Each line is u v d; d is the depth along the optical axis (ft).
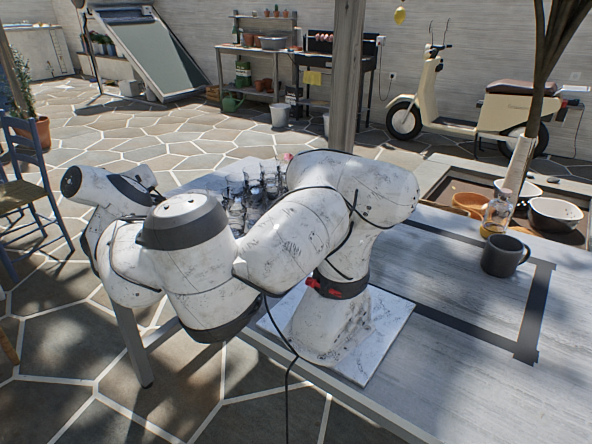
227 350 5.928
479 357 2.582
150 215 1.523
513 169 6.766
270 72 18.919
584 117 12.439
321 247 1.710
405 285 3.227
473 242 3.797
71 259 7.977
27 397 5.219
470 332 2.774
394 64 15.243
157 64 19.153
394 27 14.643
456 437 2.111
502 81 11.778
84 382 5.444
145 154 13.302
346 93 6.209
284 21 17.260
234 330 1.705
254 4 17.785
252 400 5.192
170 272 1.526
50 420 4.937
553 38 5.631
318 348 2.514
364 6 5.748
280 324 2.789
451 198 8.069
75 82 24.501
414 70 14.896
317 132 15.531
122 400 5.188
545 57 5.807
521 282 3.265
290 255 1.567
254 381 5.450
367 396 2.327
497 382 2.414
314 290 2.610
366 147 13.989
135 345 4.885
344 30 5.778
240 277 1.583
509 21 12.498
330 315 2.492
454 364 2.532
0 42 13.010
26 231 8.914
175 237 1.447
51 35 25.014
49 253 8.181
